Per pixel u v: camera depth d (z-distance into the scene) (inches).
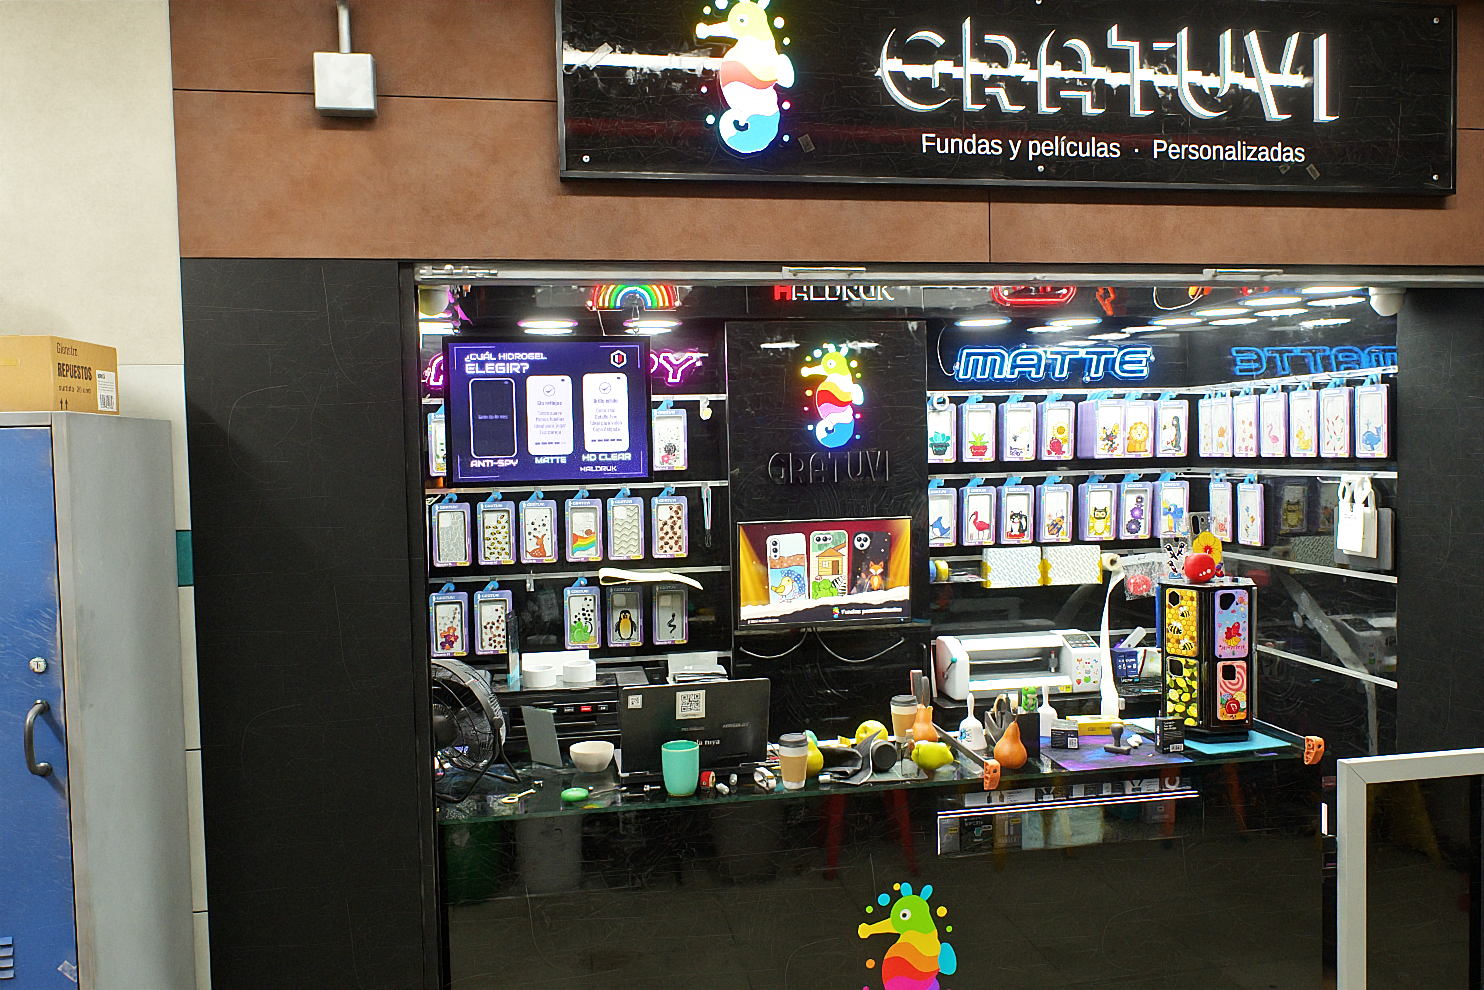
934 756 92.81
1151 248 87.96
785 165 81.30
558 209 79.89
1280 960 97.83
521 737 125.09
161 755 72.25
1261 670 138.47
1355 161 89.32
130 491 68.35
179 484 76.32
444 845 84.94
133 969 66.56
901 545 134.11
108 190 74.98
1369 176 89.59
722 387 136.92
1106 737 103.23
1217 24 86.80
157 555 72.62
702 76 80.01
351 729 78.88
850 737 137.61
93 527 62.74
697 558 141.81
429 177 78.27
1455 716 108.56
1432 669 111.25
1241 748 98.32
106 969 62.70
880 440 136.86
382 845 79.55
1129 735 103.74
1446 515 108.92
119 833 65.09
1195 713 99.76
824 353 135.23
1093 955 94.69
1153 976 95.74
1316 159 88.71
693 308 132.27
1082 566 148.75
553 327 137.02
